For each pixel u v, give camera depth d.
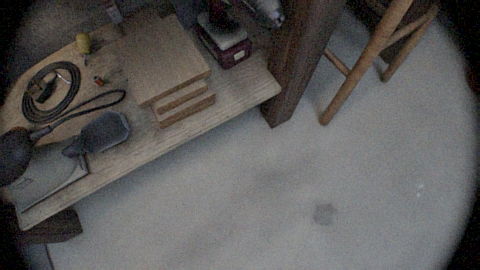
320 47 0.358
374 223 0.553
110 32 0.523
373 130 0.641
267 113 0.613
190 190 0.600
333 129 0.647
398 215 0.556
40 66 0.500
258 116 0.668
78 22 0.529
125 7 0.571
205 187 0.602
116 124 0.372
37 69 0.497
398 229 0.544
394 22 0.320
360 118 0.656
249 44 0.436
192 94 0.392
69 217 0.543
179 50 0.398
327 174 0.603
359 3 0.827
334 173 0.603
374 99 0.676
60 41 0.541
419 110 0.659
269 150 0.631
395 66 0.612
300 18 0.286
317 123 0.655
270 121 0.624
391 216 0.557
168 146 0.415
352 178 0.596
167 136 0.422
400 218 0.553
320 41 0.340
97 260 0.542
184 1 0.528
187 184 0.606
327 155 0.621
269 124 0.646
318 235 0.551
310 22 0.281
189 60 0.389
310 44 0.332
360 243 0.538
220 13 0.391
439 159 0.602
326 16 0.286
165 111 0.402
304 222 0.563
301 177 0.602
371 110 0.664
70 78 0.480
